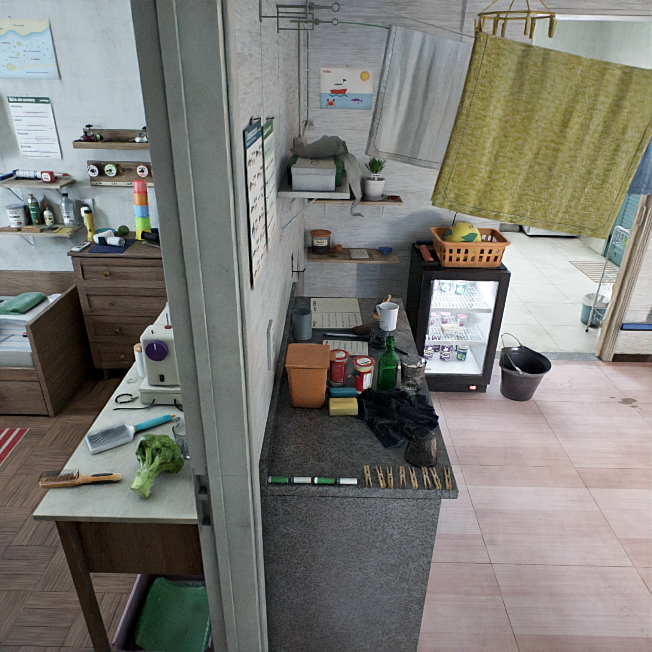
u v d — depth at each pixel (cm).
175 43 71.7
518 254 577.7
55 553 215.2
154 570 155.7
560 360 367.1
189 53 73.1
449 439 286.4
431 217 321.6
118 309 304.9
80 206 321.2
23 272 338.8
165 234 85.2
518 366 334.3
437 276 284.3
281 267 175.1
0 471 257.4
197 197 82.4
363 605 148.7
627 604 199.4
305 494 129.3
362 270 338.2
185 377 97.9
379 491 128.6
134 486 140.8
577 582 207.6
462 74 149.4
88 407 306.5
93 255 288.5
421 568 141.2
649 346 361.3
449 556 217.6
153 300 302.9
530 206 127.4
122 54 282.6
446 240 290.1
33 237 330.7
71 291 312.9
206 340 93.1
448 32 276.0
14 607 193.6
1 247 334.1
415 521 133.1
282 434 146.5
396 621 151.8
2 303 333.3
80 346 325.9
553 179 123.7
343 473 132.9
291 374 151.6
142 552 152.2
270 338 136.6
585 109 116.9
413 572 142.0
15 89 291.3
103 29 277.3
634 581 208.5
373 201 300.9
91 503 141.9
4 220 325.9
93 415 299.7
